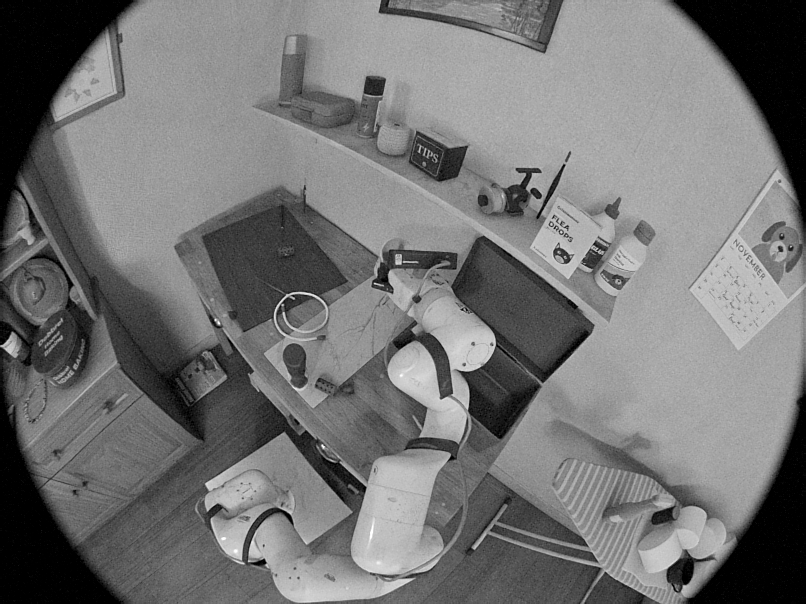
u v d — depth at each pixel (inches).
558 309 29.00
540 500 52.68
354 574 12.80
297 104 29.69
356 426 30.44
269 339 34.26
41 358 16.71
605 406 32.25
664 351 23.67
